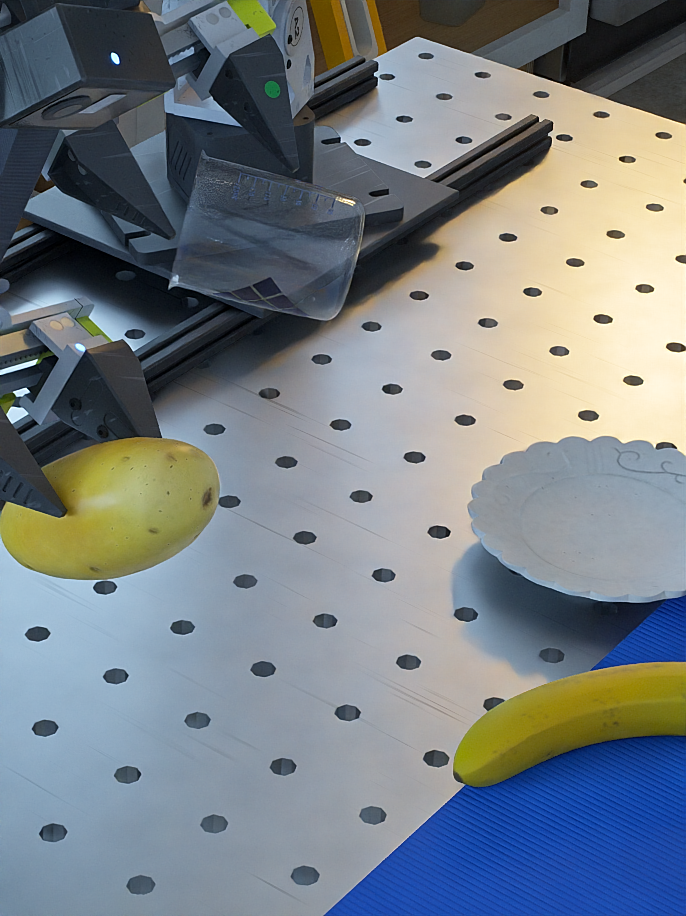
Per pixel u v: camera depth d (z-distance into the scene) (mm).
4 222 919
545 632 1165
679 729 1088
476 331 1411
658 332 1416
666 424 1330
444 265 1479
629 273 1477
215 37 1082
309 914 996
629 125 1659
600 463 1262
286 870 1018
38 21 858
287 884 1011
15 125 877
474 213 1539
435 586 1194
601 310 1437
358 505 1253
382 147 1617
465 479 1277
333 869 1020
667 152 1624
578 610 1181
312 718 1104
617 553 1205
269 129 1076
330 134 1552
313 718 1104
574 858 1026
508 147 1577
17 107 867
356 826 1043
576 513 1234
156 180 1488
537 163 1604
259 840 1033
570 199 1560
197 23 1082
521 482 1244
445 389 1354
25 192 920
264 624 1164
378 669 1137
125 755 1078
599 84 3343
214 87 1094
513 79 1718
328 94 1650
